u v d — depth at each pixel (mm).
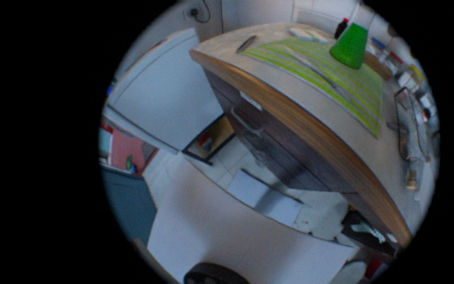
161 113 306
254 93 148
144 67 144
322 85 128
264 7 354
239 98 256
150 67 162
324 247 167
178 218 178
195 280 87
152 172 859
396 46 131
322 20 275
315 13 265
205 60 176
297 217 797
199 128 550
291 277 137
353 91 130
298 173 338
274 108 141
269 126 248
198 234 170
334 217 784
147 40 197
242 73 137
